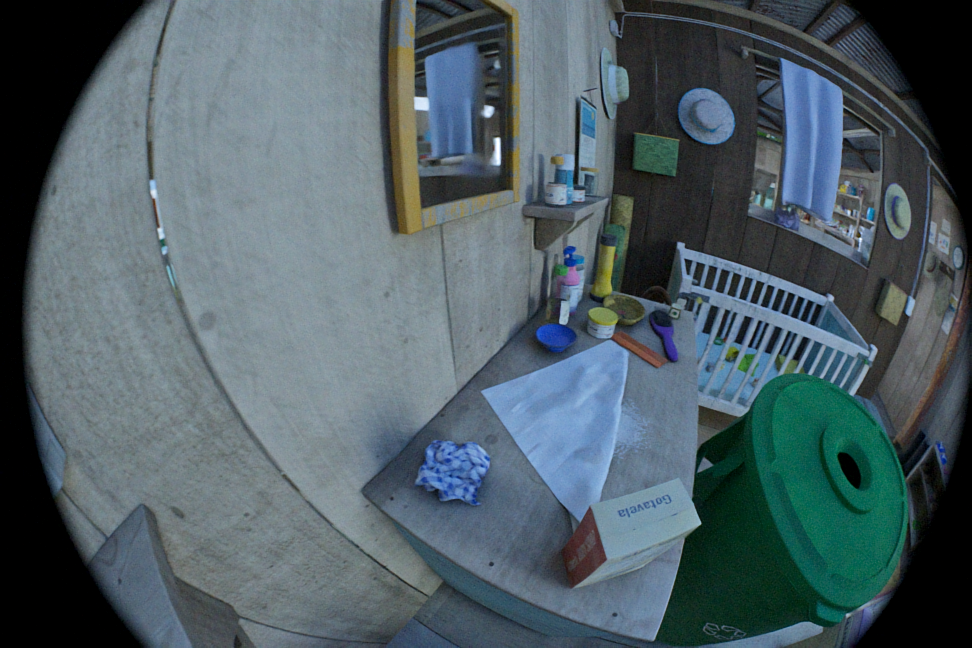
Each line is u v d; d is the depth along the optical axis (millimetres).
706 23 687
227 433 193
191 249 141
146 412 111
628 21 914
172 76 57
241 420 230
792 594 150
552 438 475
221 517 176
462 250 477
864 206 1414
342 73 198
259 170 175
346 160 250
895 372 859
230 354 194
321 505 318
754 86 753
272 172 187
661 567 264
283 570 248
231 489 193
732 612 273
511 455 451
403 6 178
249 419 218
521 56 437
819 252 920
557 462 433
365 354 352
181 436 145
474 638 631
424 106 279
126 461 80
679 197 1318
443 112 307
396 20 187
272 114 162
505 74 379
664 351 677
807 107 563
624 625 205
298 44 142
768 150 3012
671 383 577
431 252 413
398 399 429
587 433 479
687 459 409
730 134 975
